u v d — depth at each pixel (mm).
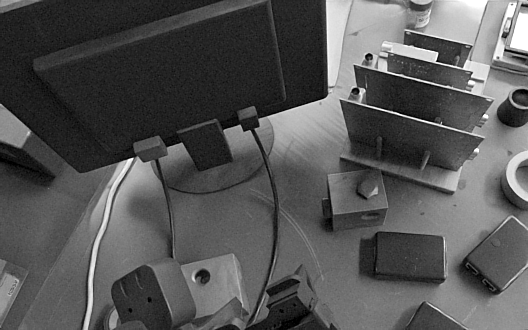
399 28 759
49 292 650
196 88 528
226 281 576
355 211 580
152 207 683
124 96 507
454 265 603
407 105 595
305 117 714
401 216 636
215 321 448
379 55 724
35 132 543
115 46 446
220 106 569
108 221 682
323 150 688
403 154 648
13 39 425
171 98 531
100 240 672
